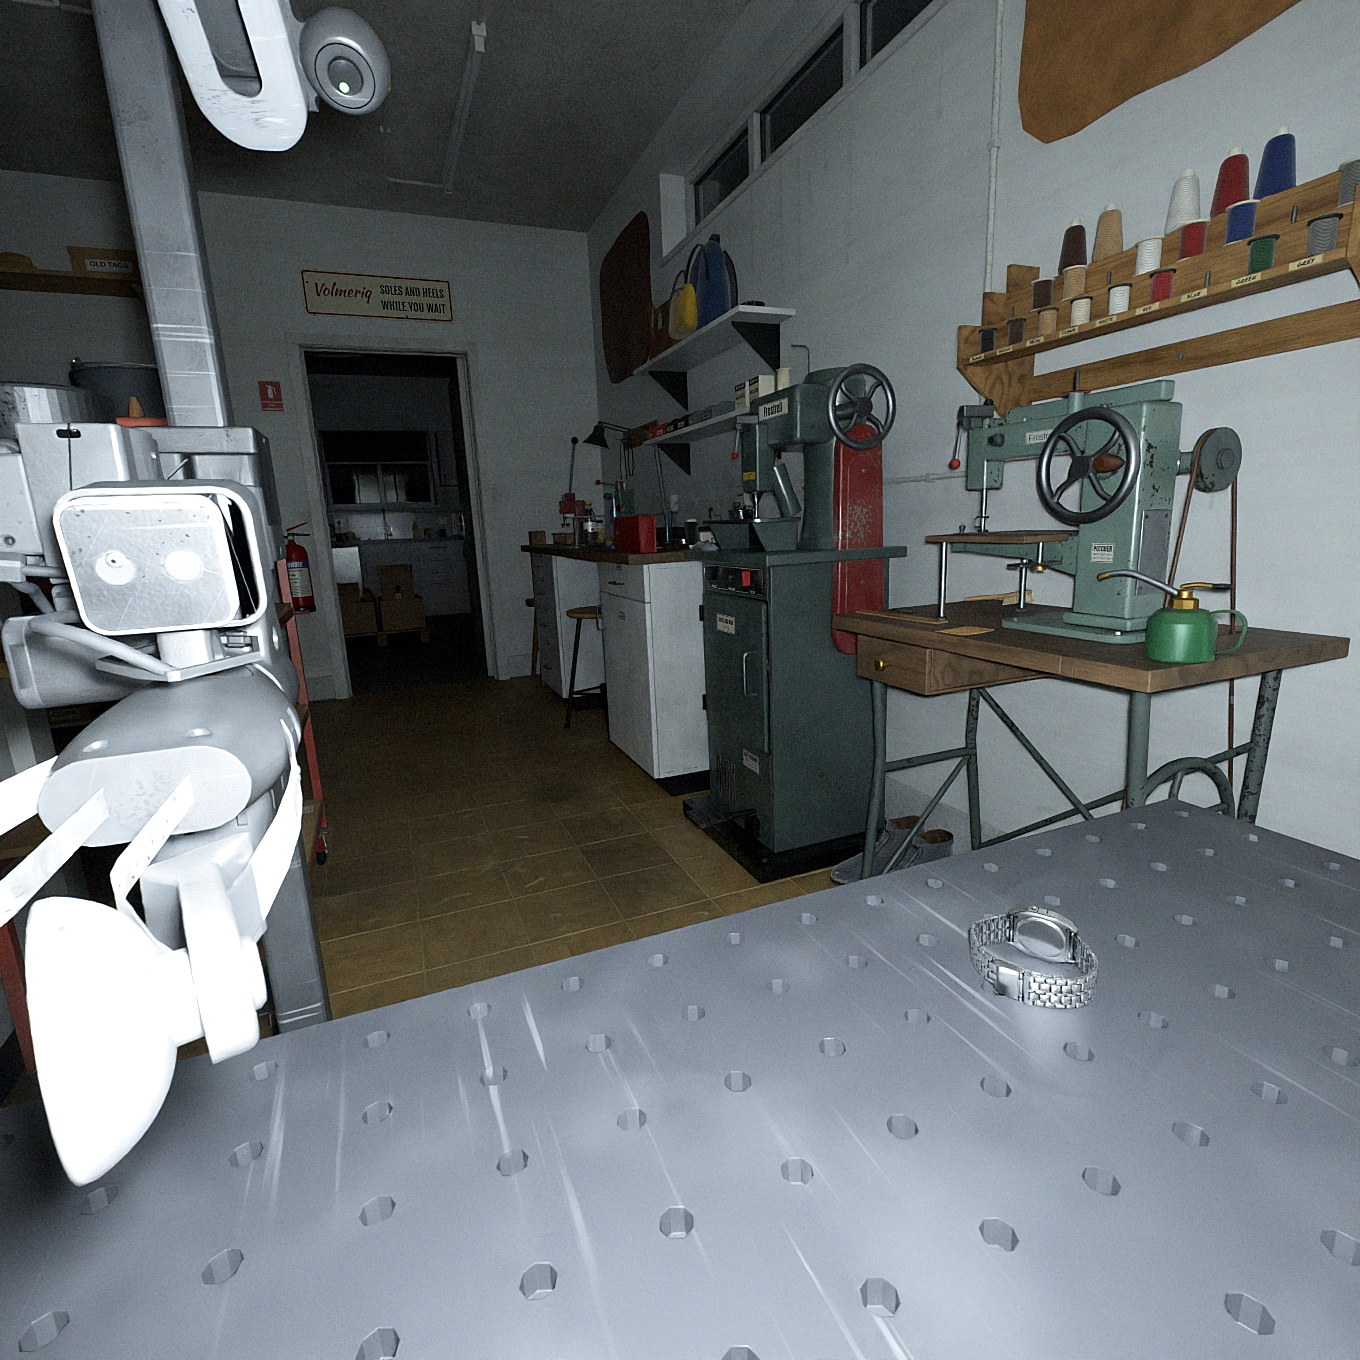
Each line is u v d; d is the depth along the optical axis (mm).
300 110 432
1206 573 1368
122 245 3684
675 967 415
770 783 2039
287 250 3950
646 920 1839
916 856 1889
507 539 4668
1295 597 1240
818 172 2308
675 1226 272
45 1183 292
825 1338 225
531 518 4702
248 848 146
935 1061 336
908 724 2223
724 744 2298
